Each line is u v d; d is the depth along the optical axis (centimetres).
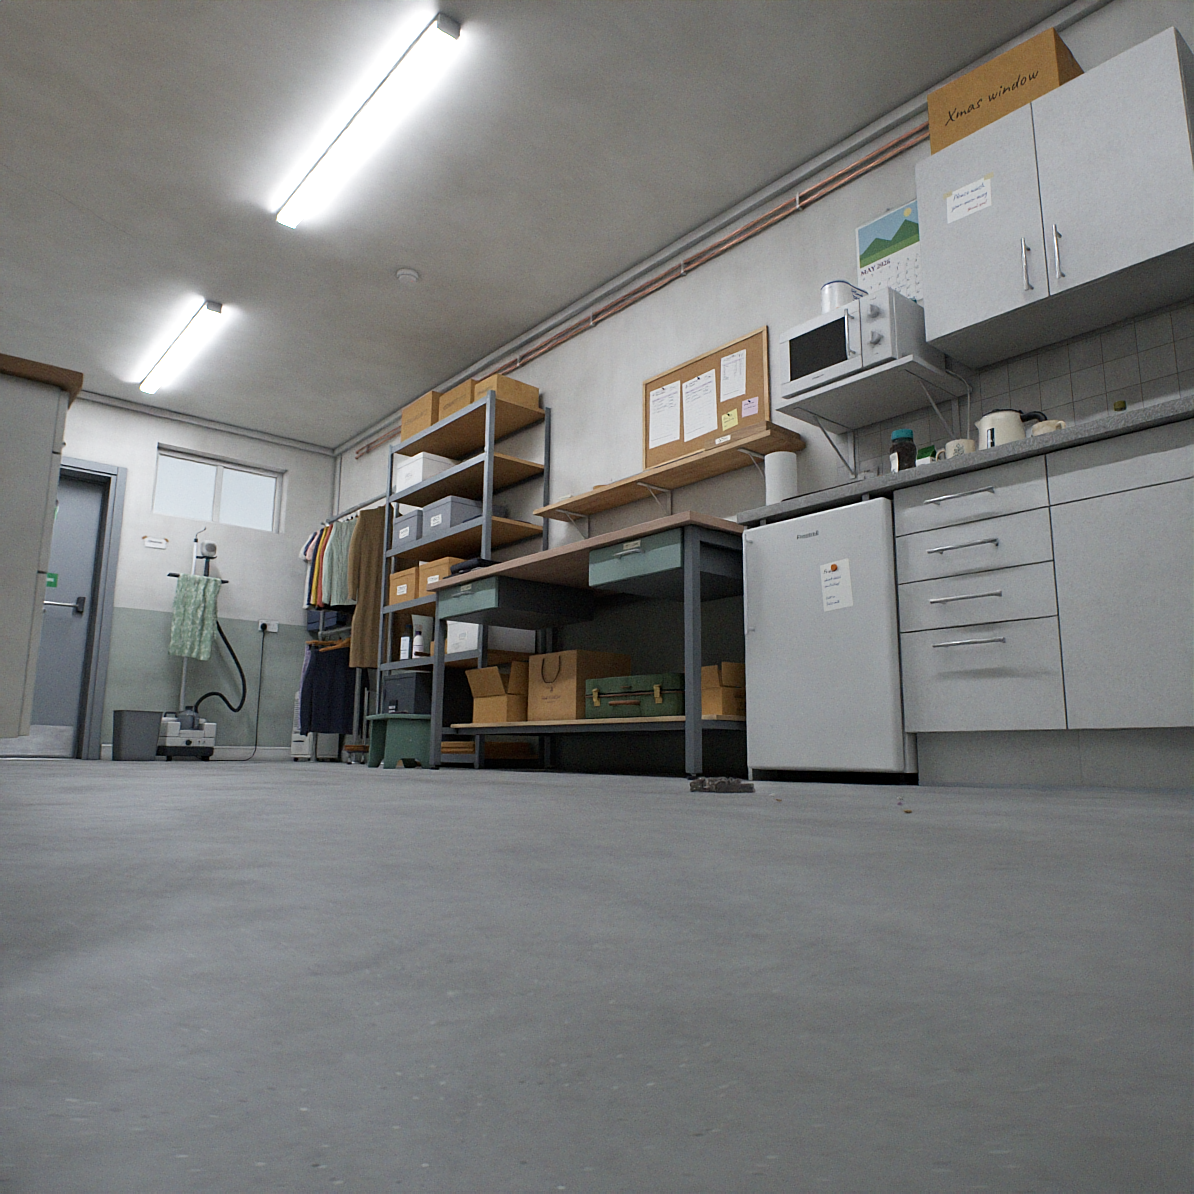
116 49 318.0
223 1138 18.6
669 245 440.5
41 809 116.6
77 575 630.2
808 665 275.1
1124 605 211.3
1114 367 273.5
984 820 115.0
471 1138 18.8
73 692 619.4
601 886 55.3
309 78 332.3
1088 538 219.5
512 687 405.4
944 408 317.1
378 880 56.8
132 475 643.4
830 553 273.7
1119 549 213.7
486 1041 25.3
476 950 37.0
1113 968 34.4
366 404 648.1
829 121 352.8
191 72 329.3
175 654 613.6
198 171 386.6
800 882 57.7
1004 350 294.9
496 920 43.7
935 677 246.8
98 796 150.2
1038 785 227.9
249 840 80.8
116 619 624.7
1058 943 39.1
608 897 51.1
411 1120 19.7
